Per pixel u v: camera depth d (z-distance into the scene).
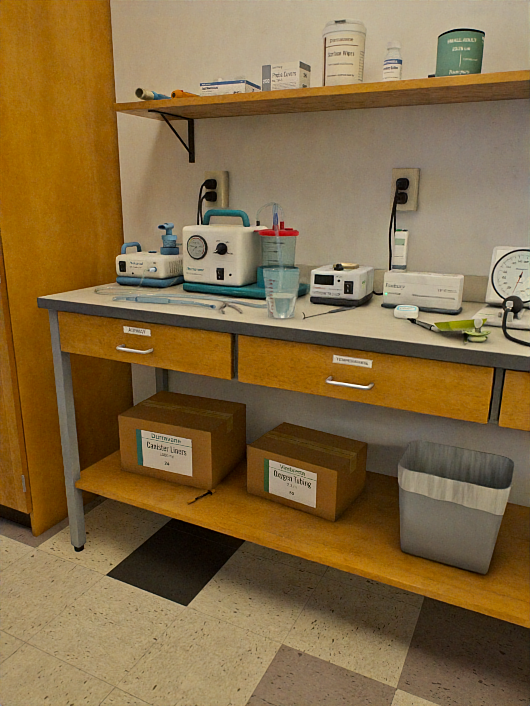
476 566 1.347
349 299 1.493
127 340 1.500
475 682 1.361
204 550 1.858
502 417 1.108
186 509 1.624
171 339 1.433
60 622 1.539
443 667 1.403
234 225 1.717
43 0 1.670
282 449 1.652
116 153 2.031
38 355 1.826
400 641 1.484
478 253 1.578
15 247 1.693
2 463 1.870
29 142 1.690
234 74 1.775
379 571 1.362
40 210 1.759
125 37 1.919
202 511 1.614
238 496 1.697
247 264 1.628
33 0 1.640
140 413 1.809
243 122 1.800
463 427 1.716
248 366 1.347
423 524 1.374
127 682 1.352
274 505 1.649
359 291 1.478
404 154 1.604
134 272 1.785
